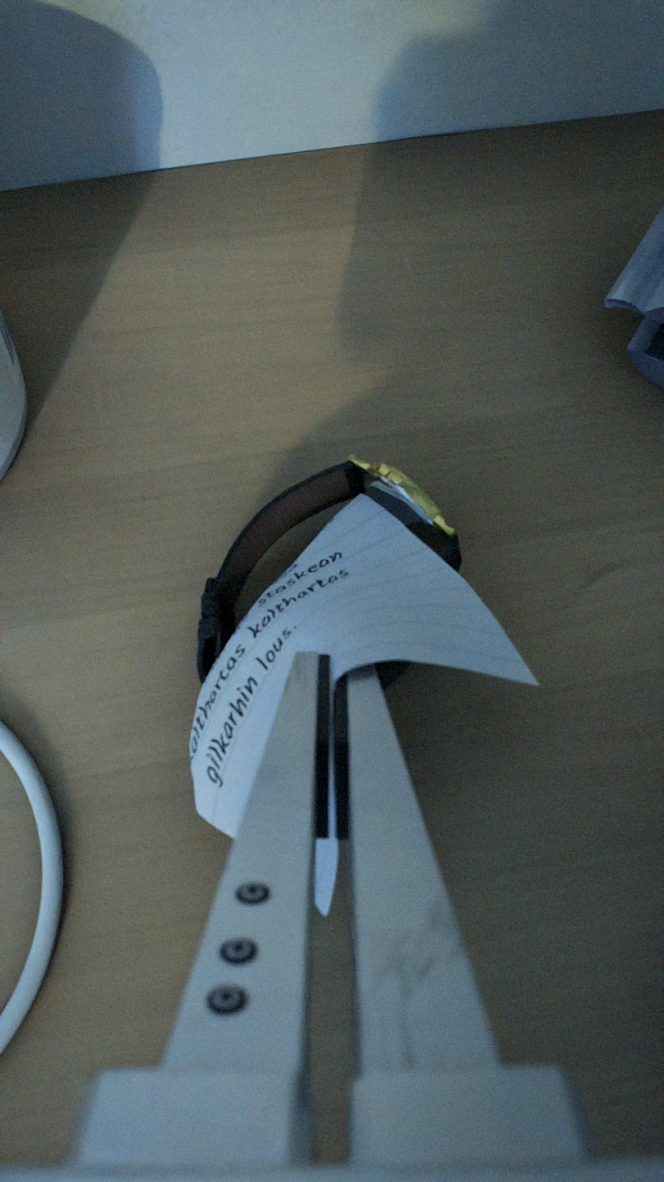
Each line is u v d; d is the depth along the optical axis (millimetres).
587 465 252
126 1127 67
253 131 300
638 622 231
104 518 243
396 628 169
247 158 308
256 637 196
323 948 196
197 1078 71
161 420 257
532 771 214
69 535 241
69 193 298
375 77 292
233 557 224
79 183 300
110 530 241
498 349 270
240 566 228
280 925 94
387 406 261
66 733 217
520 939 197
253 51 276
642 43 299
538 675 225
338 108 299
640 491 249
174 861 204
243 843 108
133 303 277
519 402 262
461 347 271
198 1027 81
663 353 257
